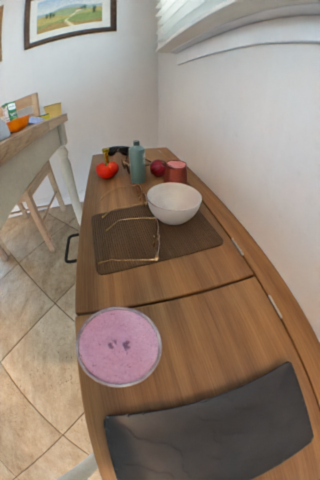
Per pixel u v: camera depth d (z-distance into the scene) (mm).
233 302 329
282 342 252
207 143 601
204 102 528
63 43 566
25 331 656
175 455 123
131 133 1170
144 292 352
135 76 872
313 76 139
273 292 336
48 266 953
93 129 1080
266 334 271
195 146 701
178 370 241
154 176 734
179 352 264
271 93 255
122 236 464
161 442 143
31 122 421
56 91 808
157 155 943
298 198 289
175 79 681
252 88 300
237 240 457
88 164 1257
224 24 203
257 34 172
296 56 141
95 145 1168
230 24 195
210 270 389
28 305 760
